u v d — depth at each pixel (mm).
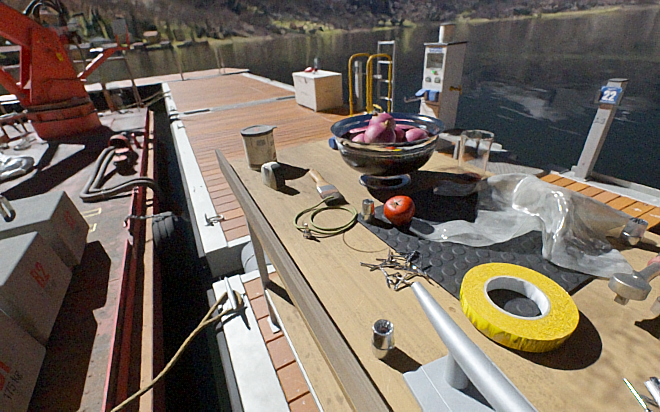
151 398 1283
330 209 739
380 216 688
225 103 6640
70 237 1838
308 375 954
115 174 3324
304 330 1100
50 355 1380
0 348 1082
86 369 1307
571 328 382
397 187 805
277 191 846
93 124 5222
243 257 1985
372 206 652
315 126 4489
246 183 907
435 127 794
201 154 3723
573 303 415
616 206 2119
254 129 972
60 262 1666
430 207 707
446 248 574
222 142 4100
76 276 1854
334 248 606
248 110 5828
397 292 494
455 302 468
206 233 2172
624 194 2247
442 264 537
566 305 413
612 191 2297
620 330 408
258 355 1309
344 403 875
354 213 707
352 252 591
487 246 571
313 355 1012
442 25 2801
